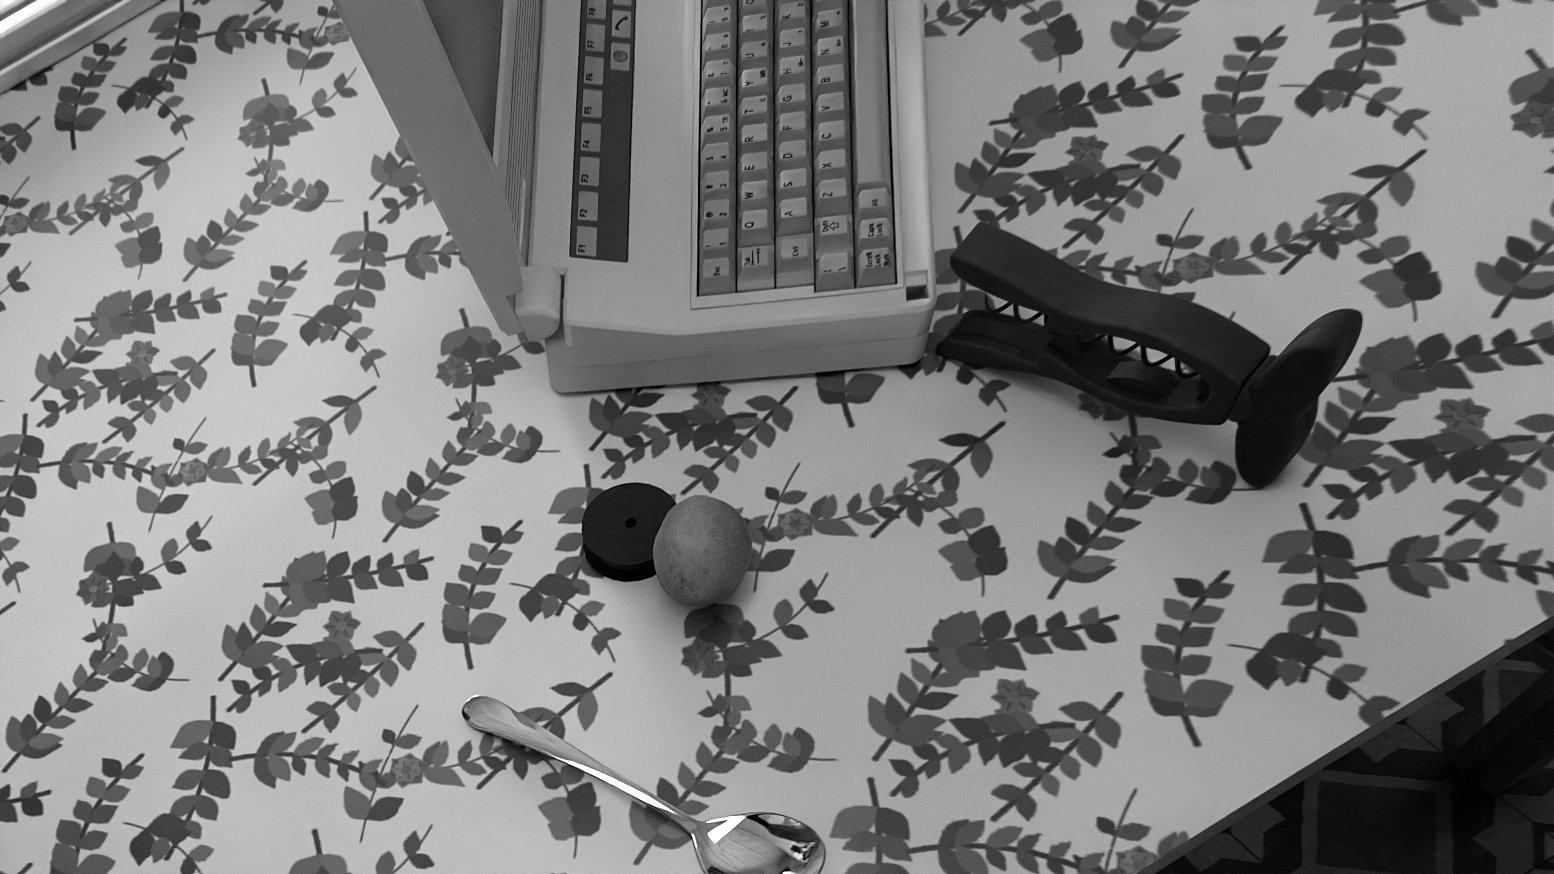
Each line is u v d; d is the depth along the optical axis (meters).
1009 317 0.712
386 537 0.743
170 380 0.809
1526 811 1.359
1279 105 0.755
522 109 0.754
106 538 0.772
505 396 0.767
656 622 0.696
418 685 0.703
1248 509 0.668
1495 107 0.731
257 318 0.818
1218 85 0.766
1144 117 0.767
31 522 0.784
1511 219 0.705
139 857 0.689
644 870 0.644
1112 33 0.792
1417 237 0.710
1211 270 0.723
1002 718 0.646
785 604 0.688
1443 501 0.654
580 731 0.678
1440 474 0.660
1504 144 0.722
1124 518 0.677
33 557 0.774
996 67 0.798
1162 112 0.766
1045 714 0.643
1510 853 1.345
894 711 0.656
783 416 0.732
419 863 0.664
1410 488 0.659
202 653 0.732
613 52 0.784
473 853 0.661
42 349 0.834
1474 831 1.358
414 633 0.716
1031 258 0.671
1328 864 1.365
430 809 0.674
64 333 0.836
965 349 0.715
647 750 0.668
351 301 0.811
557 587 0.713
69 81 0.918
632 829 0.653
